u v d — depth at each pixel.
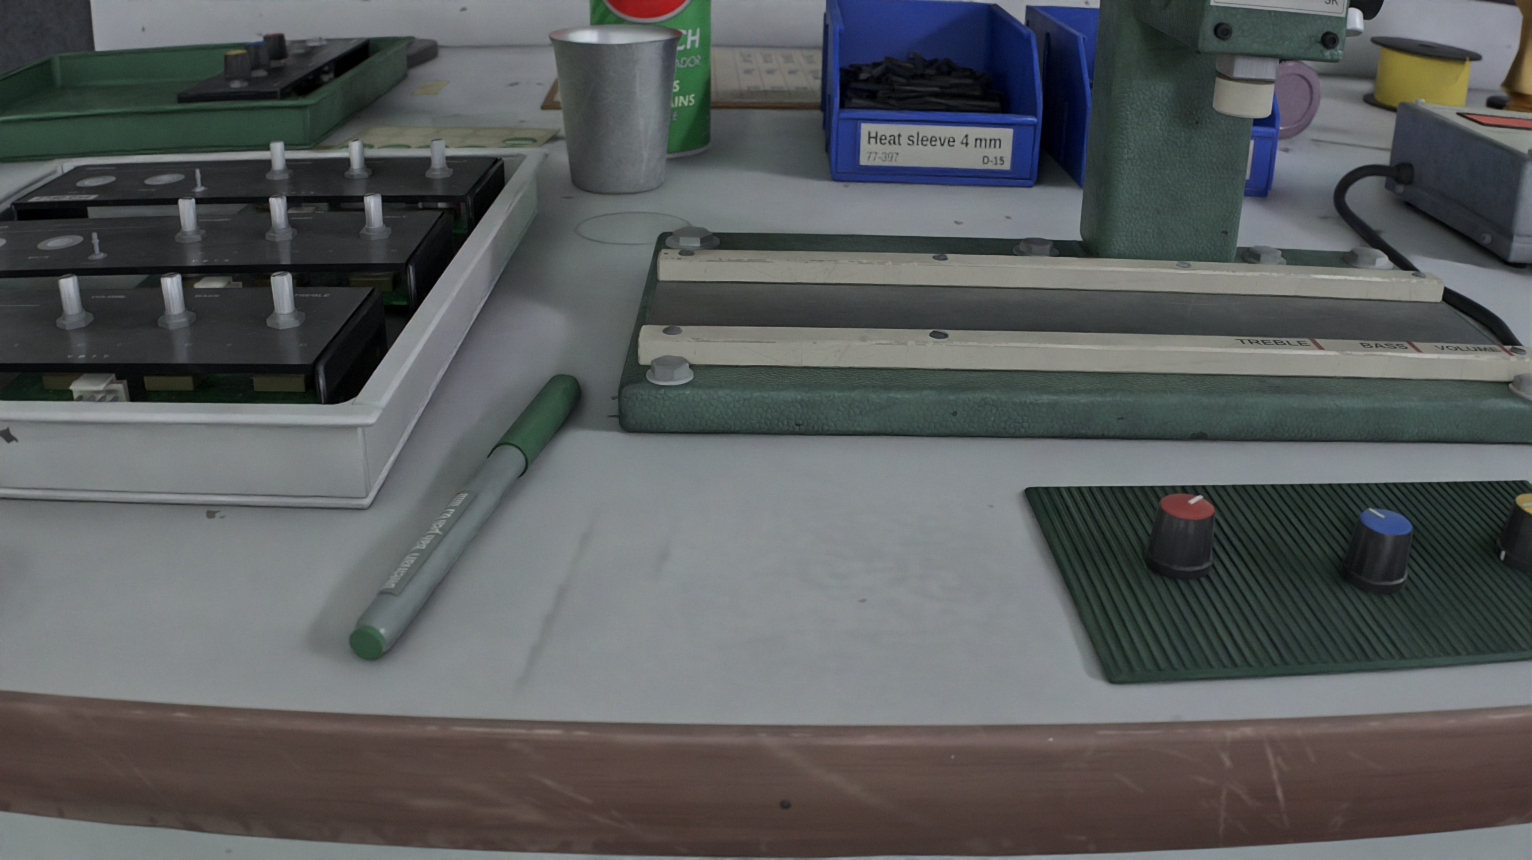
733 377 0.389
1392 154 0.672
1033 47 0.663
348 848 0.289
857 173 0.666
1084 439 0.393
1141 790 0.269
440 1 1.056
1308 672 0.280
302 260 0.431
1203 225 0.482
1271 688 0.277
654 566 0.321
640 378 0.387
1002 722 0.267
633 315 0.482
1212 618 0.298
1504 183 0.566
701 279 0.466
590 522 0.341
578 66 0.607
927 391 0.385
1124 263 0.471
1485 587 0.311
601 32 0.652
